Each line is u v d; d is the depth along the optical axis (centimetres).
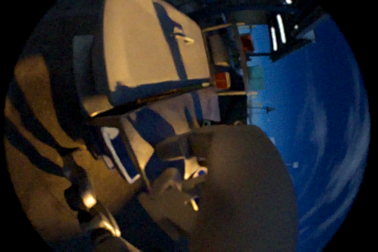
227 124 48.5
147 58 28.6
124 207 96.9
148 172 27.4
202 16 119.1
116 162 54.3
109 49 17.7
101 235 15.5
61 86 45.3
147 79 29.4
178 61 42.4
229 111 594.8
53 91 39.6
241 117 470.5
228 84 93.4
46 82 31.6
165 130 33.1
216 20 218.1
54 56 30.4
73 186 20.7
